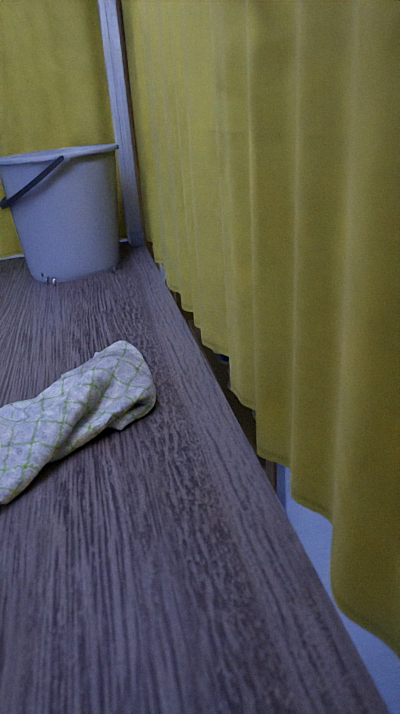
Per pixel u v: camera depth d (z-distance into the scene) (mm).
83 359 684
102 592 341
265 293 387
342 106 259
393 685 830
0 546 387
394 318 217
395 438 237
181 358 658
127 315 822
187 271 780
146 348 697
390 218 204
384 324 222
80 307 881
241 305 489
